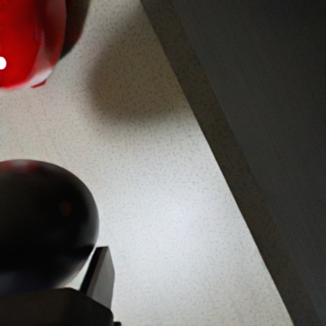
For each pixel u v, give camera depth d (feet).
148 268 1.336
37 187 0.691
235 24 1.404
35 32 1.018
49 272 0.702
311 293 1.294
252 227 1.074
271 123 1.400
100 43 1.106
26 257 0.674
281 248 1.146
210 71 1.219
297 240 1.319
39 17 1.004
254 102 1.356
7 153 1.548
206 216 1.120
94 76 1.161
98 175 1.306
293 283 1.142
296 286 1.149
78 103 1.237
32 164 0.752
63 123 1.308
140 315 1.454
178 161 1.105
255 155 1.274
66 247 0.692
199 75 1.085
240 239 1.085
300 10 1.873
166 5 1.062
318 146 1.623
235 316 1.197
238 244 1.094
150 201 1.219
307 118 1.619
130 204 1.272
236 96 1.286
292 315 1.098
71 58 1.185
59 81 1.248
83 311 0.574
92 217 0.736
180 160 1.100
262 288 1.104
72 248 0.701
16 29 1.006
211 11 1.314
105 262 0.756
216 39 1.291
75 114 1.262
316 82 1.783
